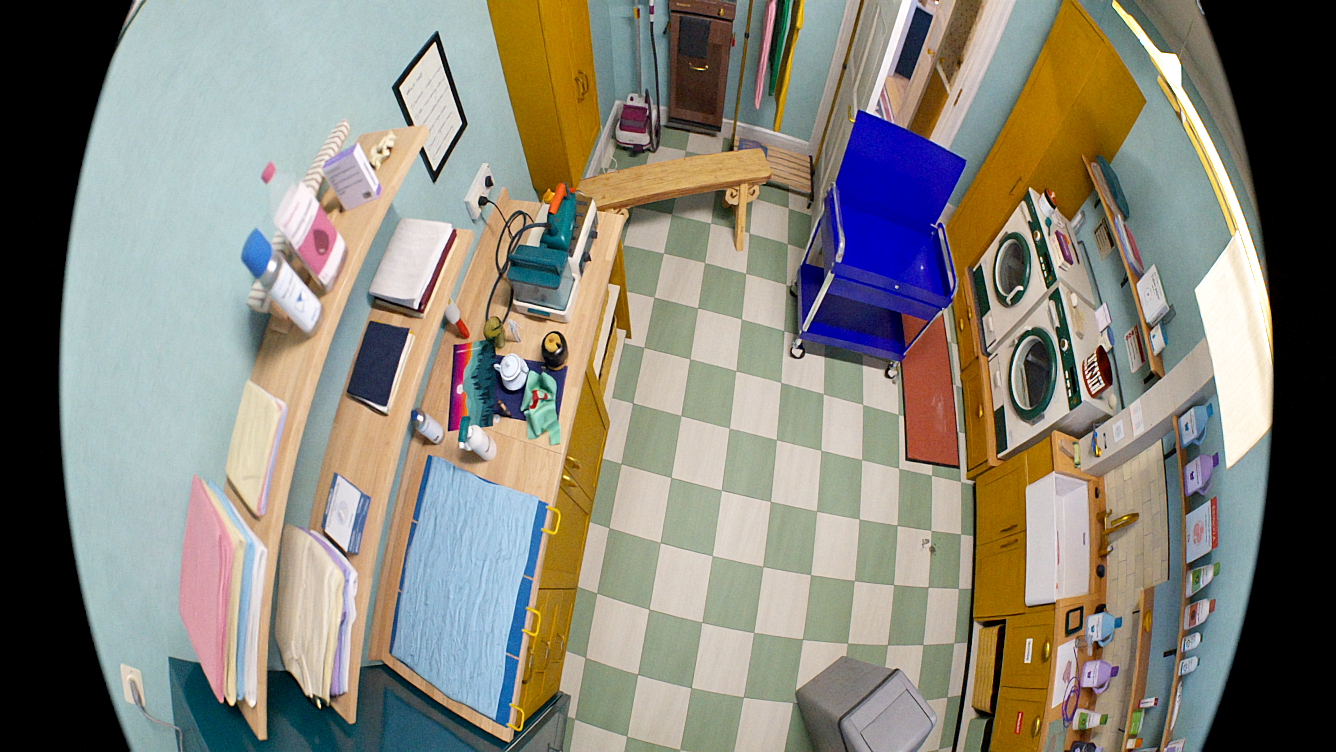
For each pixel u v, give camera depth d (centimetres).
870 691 129.8
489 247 162.9
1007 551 162.2
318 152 63.6
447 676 105.5
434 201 120.0
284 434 49.2
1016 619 138.1
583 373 145.7
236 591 31.8
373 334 91.5
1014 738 106.0
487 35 122.3
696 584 203.2
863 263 181.6
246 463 43.7
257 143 42.8
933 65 231.1
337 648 60.5
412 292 91.0
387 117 85.9
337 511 72.8
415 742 74.3
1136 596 70.7
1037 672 108.3
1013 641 135.5
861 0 166.4
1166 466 65.1
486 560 120.1
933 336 255.0
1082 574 116.5
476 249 154.0
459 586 116.5
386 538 114.2
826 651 189.2
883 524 212.1
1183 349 54.9
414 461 128.0
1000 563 166.2
